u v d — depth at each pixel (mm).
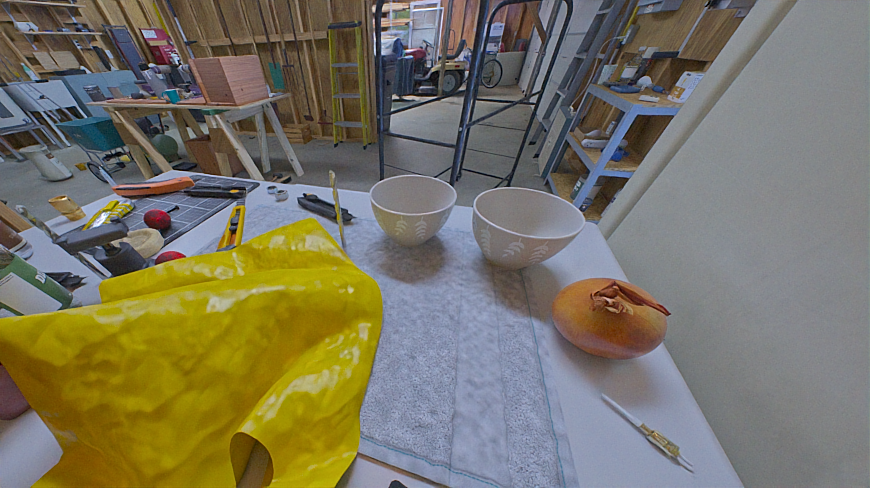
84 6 4076
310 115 3395
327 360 208
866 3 193
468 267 322
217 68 1672
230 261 335
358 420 193
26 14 3781
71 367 153
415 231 306
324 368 199
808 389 181
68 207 453
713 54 1210
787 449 185
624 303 188
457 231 384
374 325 246
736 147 265
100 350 157
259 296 207
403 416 197
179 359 171
